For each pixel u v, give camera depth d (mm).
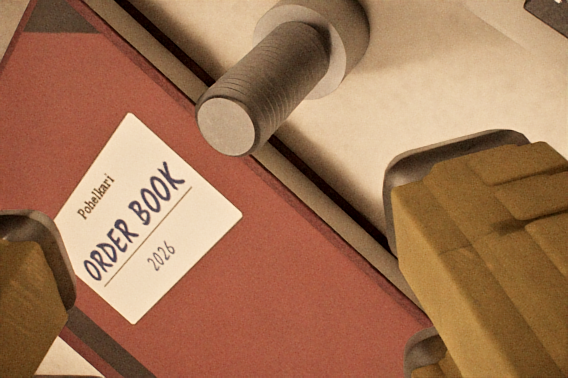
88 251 334
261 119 200
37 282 99
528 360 70
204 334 331
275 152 282
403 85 250
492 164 95
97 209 317
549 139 239
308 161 282
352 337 295
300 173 283
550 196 87
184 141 278
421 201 94
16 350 94
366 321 287
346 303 287
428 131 255
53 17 273
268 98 204
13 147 318
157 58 274
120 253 326
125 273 331
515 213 86
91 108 288
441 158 99
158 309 335
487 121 245
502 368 71
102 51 272
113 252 327
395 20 240
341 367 306
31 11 276
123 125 286
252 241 290
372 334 289
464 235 87
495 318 75
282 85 210
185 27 274
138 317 344
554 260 79
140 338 351
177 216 300
